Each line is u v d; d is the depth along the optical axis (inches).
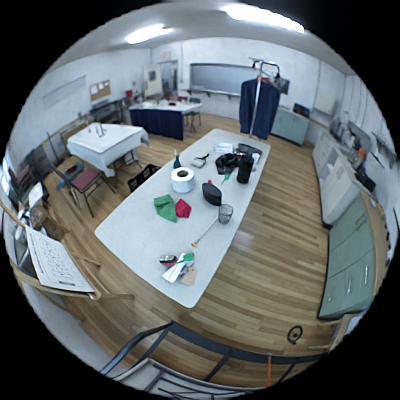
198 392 10.79
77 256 38.62
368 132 43.01
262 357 23.89
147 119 123.05
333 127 83.07
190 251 29.87
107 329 32.47
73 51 33.42
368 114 36.52
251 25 48.32
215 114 185.14
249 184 44.27
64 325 17.96
